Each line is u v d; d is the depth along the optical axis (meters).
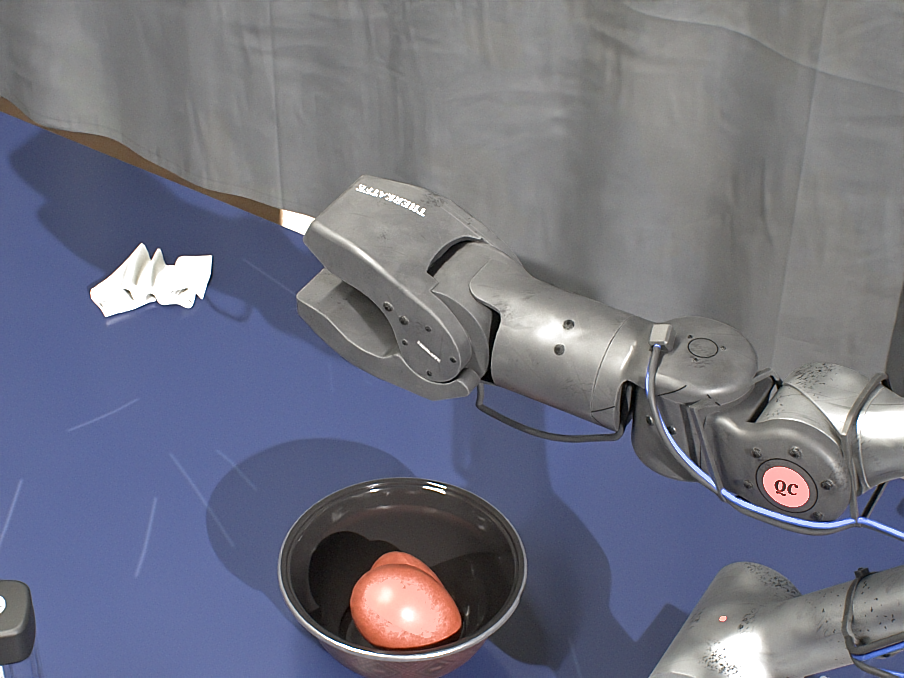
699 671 1.181
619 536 1.509
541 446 1.583
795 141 1.453
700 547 1.501
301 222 2.923
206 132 1.801
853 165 1.443
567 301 1.141
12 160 1.872
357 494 1.433
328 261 1.168
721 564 1.488
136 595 1.456
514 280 1.156
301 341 1.677
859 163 1.439
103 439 1.582
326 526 1.422
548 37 1.549
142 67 1.813
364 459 1.569
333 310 1.199
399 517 1.446
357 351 1.190
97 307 1.708
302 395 1.625
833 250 1.494
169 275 1.742
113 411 1.607
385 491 1.438
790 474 1.068
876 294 1.501
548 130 1.602
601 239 1.610
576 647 1.424
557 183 1.627
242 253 1.768
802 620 1.161
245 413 1.608
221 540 1.499
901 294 1.491
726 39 1.457
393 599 1.317
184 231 1.792
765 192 1.494
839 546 1.504
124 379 1.637
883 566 1.489
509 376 1.147
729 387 1.086
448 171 1.665
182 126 1.816
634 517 1.524
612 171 1.565
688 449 1.109
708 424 1.094
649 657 1.418
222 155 1.811
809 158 1.454
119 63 1.835
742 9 1.435
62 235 1.784
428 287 1.148
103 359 1.656
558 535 1.508
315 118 1.736
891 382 1.542
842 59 1.396
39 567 1.476
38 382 1.633
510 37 1.561
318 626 1.333
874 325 1.519
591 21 1.515
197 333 1.683
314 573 1.417
